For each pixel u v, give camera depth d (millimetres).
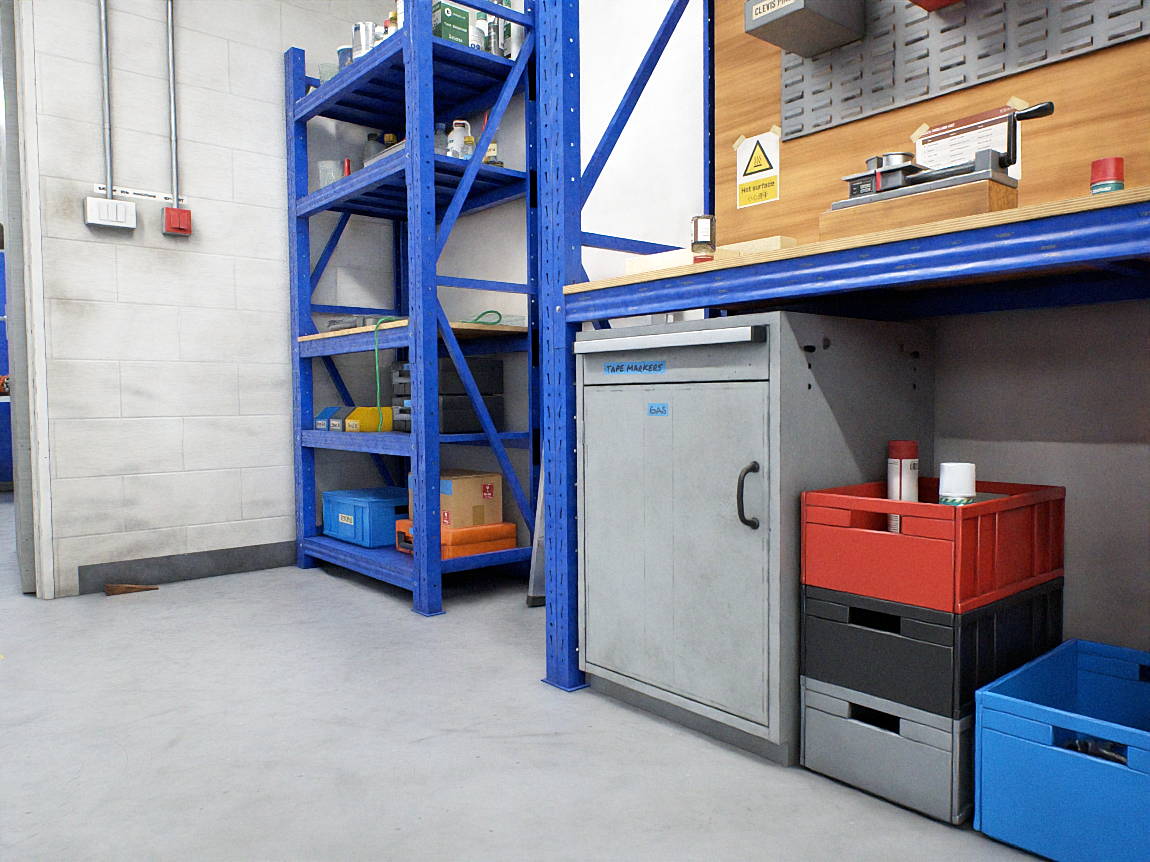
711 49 2227
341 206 3267
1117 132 1471
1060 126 1541
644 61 2012
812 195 1951
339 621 2458
